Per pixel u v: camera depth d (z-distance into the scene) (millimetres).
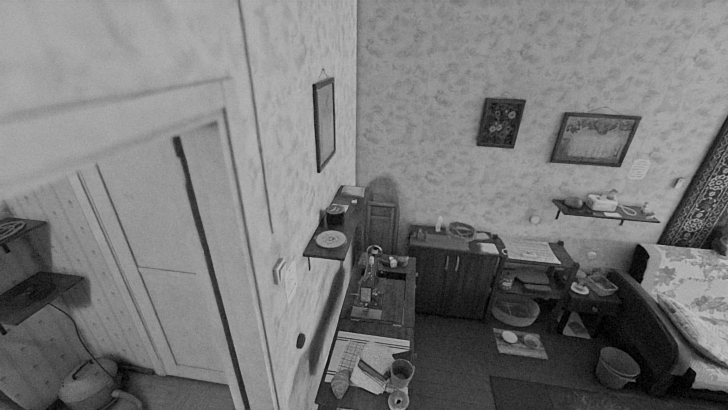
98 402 2005
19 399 1877
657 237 2587
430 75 2271
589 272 2829
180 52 603
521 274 2751
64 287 1799
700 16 1910
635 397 2259
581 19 1998
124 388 2215
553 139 2352
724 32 1928
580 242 2706
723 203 2379
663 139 2247
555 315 2650
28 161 370
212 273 1027
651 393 2178
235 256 928
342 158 2129
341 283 2524
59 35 400
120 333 2146
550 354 2557
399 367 1537
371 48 2246
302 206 1396
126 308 2009
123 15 482
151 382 2258
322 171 1666
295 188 1288
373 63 2289
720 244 2415
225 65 746
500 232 2772
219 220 874
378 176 2693
